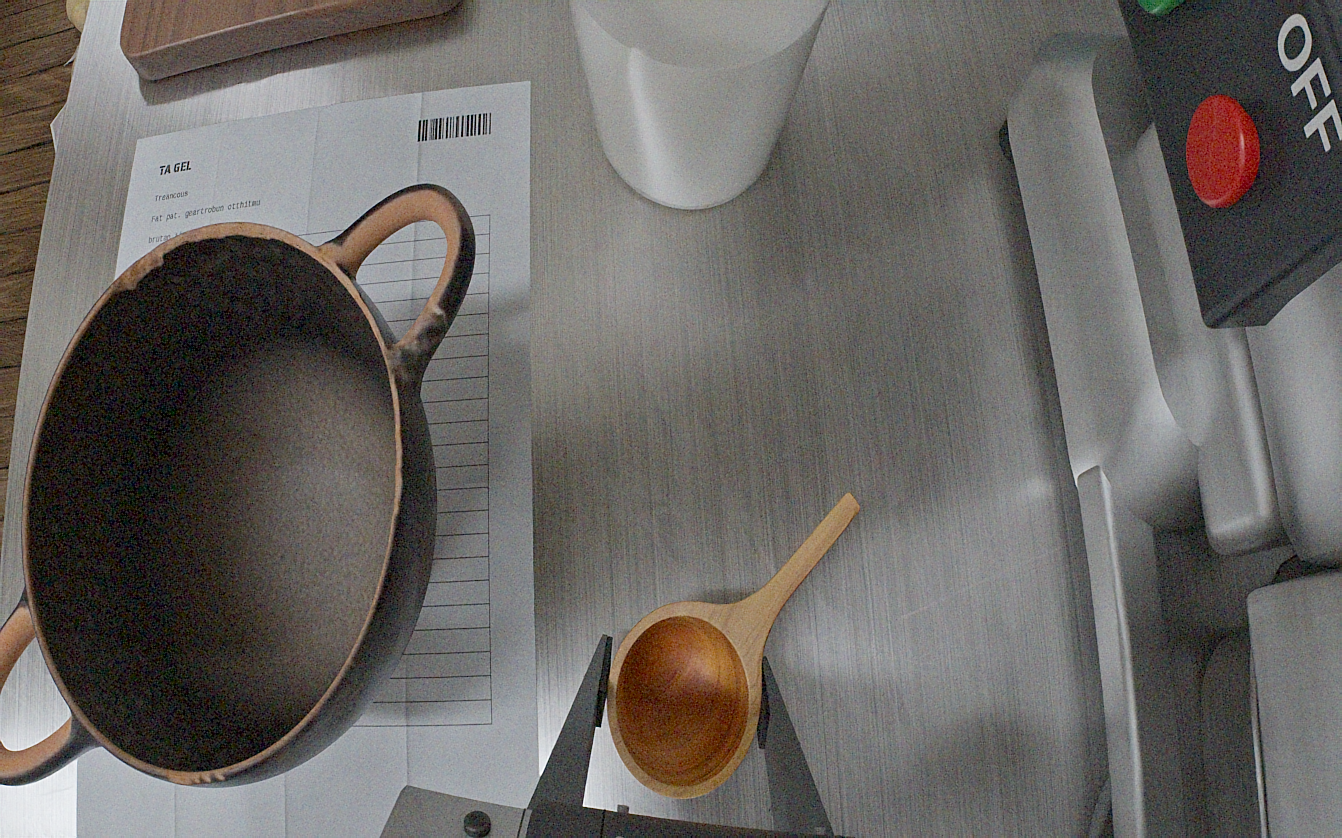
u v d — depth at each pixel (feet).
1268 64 0.504
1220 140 0.540
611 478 0.997
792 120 1.119
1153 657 0.835
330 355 0.873
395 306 1.047
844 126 1.118
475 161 1.099
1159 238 0.863
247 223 0.706
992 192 1.098
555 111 1.119
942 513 0.989
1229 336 0.749
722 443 1.008
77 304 1.050
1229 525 0.754
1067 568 0.972
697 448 1.007
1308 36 0.455
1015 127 1.052
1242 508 0.730
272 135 1.111
